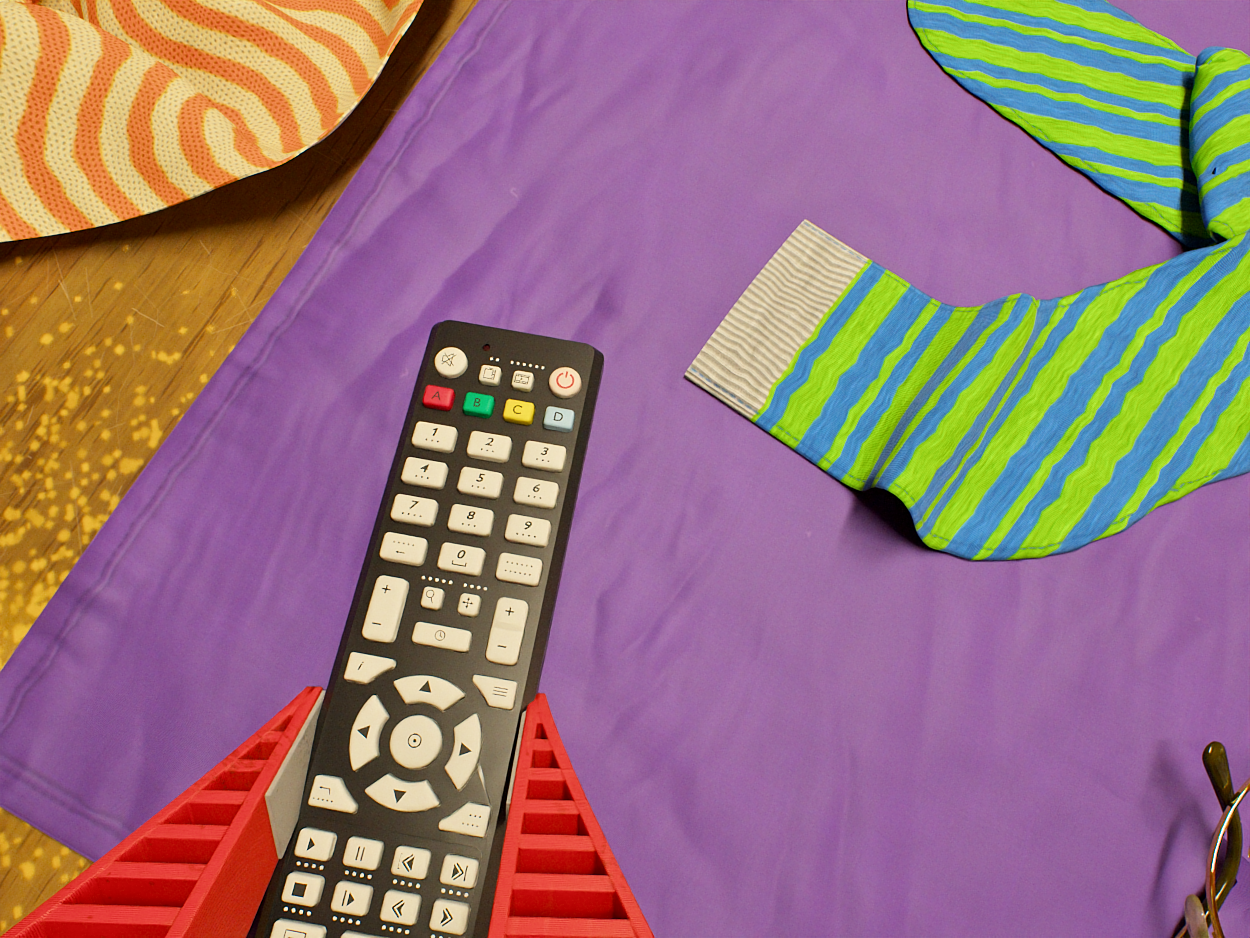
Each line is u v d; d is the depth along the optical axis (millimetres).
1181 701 221
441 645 198
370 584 205
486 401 221
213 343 242
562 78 273
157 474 229
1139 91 277
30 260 248
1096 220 264
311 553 224
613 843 206
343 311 245
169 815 162
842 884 205
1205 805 214
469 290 249
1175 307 253
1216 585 231
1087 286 257
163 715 211
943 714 218
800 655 221
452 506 213
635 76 275
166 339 242
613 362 244
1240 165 254
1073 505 234
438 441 216
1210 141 260
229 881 154
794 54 279
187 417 234
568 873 161
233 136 239
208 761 208
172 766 207
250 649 216
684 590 225
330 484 230
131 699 212
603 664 218
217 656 215
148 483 228
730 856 206
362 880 182
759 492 234
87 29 243
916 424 220
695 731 214
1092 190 268
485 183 260
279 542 225
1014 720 218
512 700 195
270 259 251
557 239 256
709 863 205
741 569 227
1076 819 212
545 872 161
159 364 240
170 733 209
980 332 232
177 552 223
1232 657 225
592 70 275
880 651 222
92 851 201
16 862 201
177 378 239
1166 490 236
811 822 209
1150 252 262
